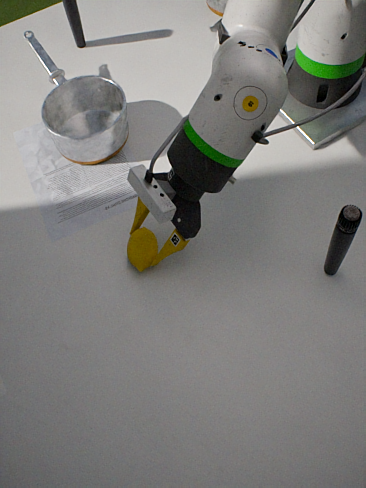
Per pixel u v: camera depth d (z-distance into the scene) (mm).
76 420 710
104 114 1025
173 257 841
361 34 854
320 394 706
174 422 700
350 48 870
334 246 732
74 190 931
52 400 728
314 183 902
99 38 1167
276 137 967
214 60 678
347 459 660
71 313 799
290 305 780
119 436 695
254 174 923
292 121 963
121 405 717
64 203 917
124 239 867
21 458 688
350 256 819
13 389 740
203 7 1203
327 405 698
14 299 819
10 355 769
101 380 738
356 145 942
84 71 1108
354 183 896
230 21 694
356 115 959
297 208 876
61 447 692
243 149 657
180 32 1158
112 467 674
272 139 965
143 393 724
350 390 706
